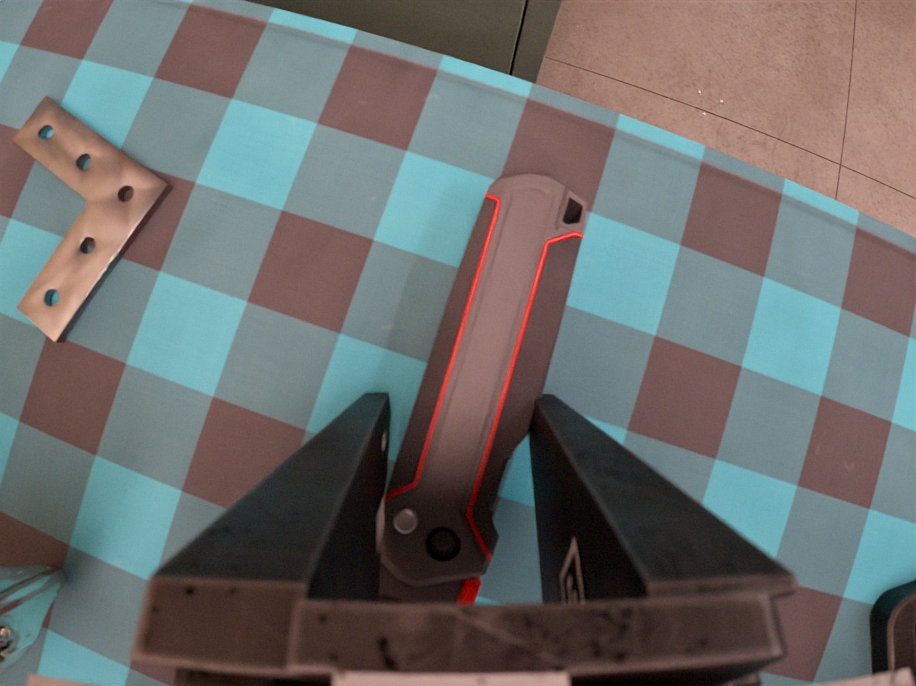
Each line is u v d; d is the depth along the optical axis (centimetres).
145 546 16.4
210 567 6.5
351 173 17.6
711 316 17.5
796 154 94.0
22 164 17.4
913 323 17.6
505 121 17.9
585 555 9.2
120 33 17.9
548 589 12.3
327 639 5.5
